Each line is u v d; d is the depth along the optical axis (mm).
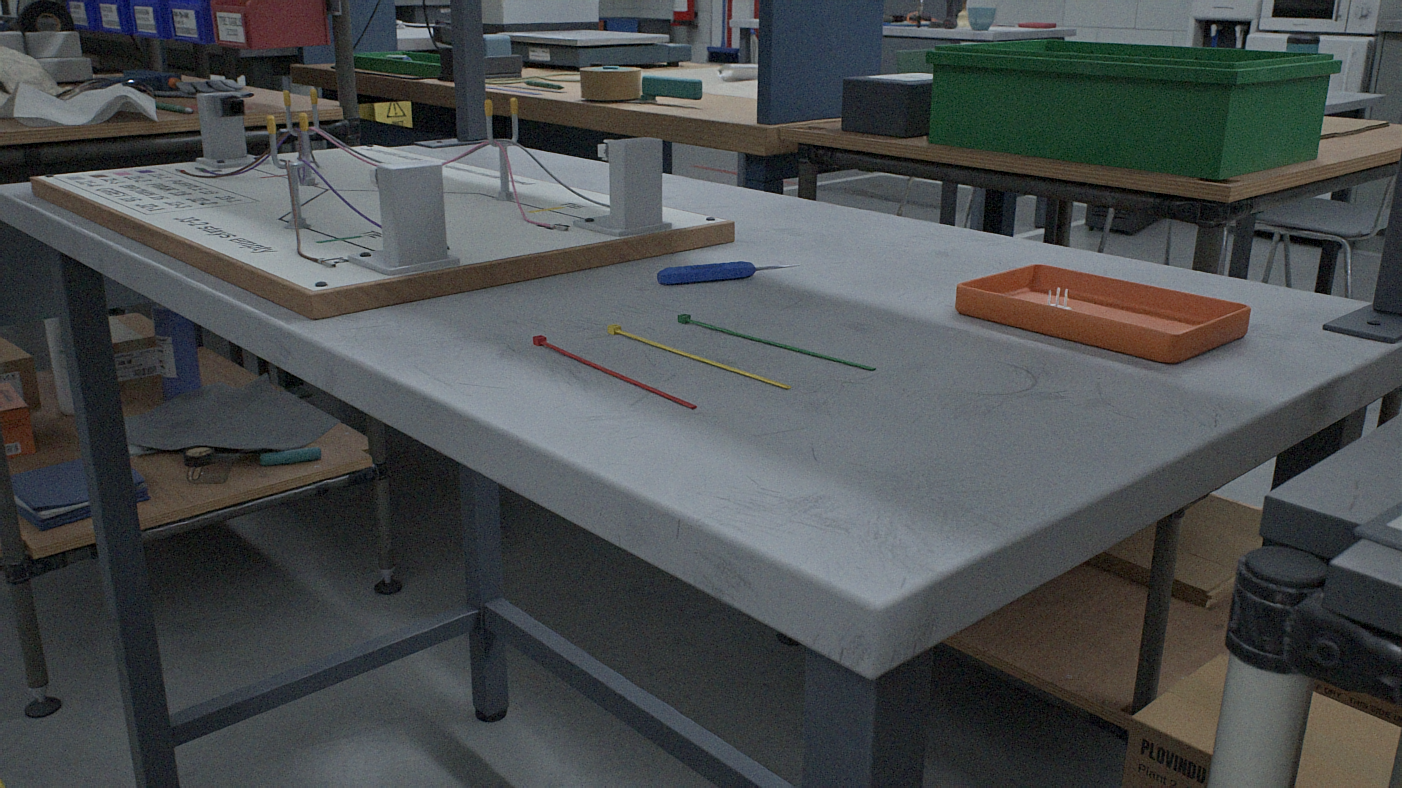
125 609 1420
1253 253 4989
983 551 488
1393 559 416
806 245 1030
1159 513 586
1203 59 1616
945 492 542
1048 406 651
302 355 773
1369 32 4837
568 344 753
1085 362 725
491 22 3001
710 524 509
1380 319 806
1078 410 645
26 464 2079
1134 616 1827
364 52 3013
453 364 713
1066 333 765
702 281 905
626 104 2109
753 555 489
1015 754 1776
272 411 2332
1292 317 824
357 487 2674
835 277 923
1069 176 1476
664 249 990
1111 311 824
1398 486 476
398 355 729
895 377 696
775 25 1794
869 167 1724
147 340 2444
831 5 1863
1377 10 4800
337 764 1742
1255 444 646
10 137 1633
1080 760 1763
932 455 584
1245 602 445
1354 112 3587
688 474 560
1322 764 1288
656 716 1511
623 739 1804
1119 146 1452
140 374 2451
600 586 2252
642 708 1528
